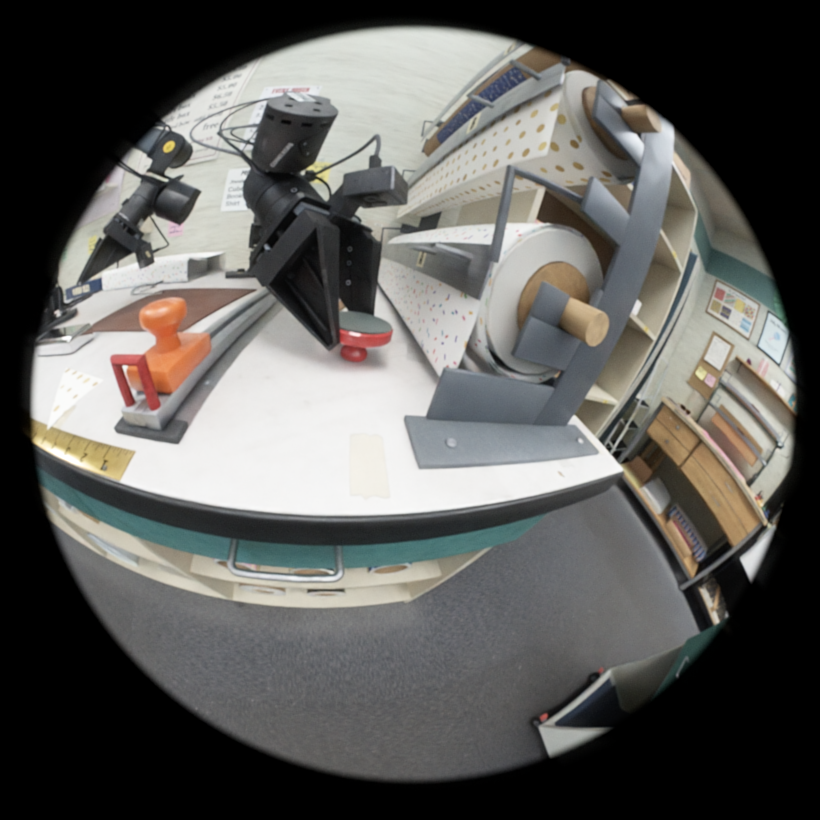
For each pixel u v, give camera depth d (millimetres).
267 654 404
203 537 144
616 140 53
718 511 632
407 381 214
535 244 123
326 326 171
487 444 161
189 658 236
